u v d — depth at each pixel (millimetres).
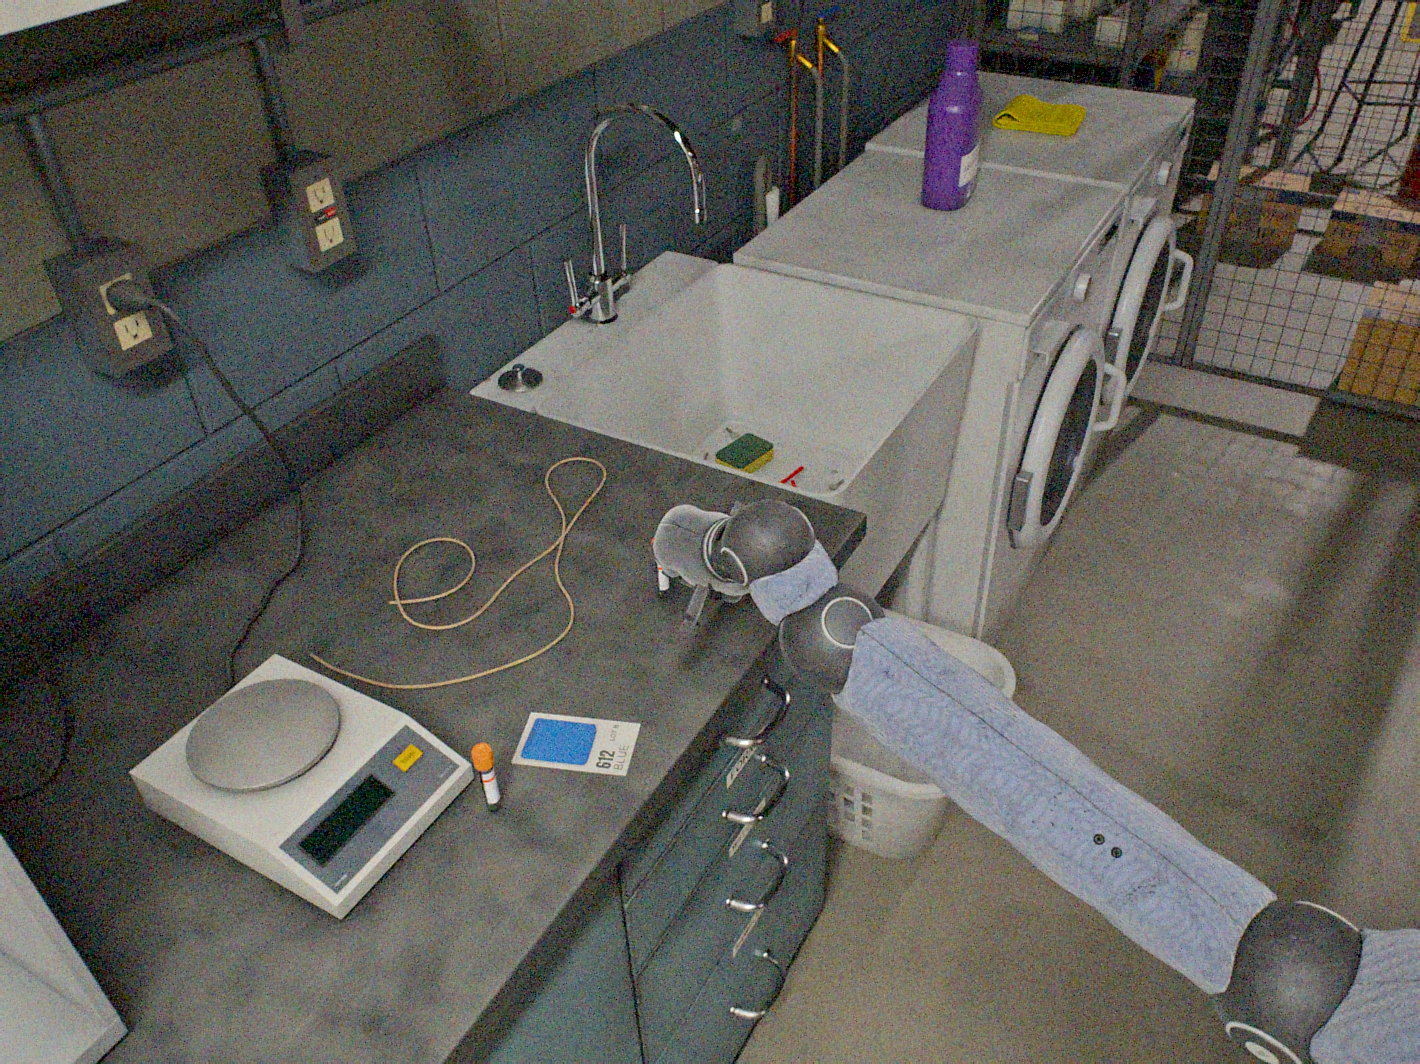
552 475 1460
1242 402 3224
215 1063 863
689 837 1254
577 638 1220
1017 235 2111
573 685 1165
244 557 1346
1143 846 846
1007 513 2168
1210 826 2096
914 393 1967
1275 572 2647
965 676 898
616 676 1173
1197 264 3050
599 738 1106
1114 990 1851
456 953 930
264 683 1081
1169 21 3170
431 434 1544
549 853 1004
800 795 1578
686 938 1340
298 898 975
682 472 1456
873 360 1975
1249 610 2549
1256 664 2417
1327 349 3442
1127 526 2798
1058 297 1992
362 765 1019
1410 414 2987
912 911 1976
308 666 1198
